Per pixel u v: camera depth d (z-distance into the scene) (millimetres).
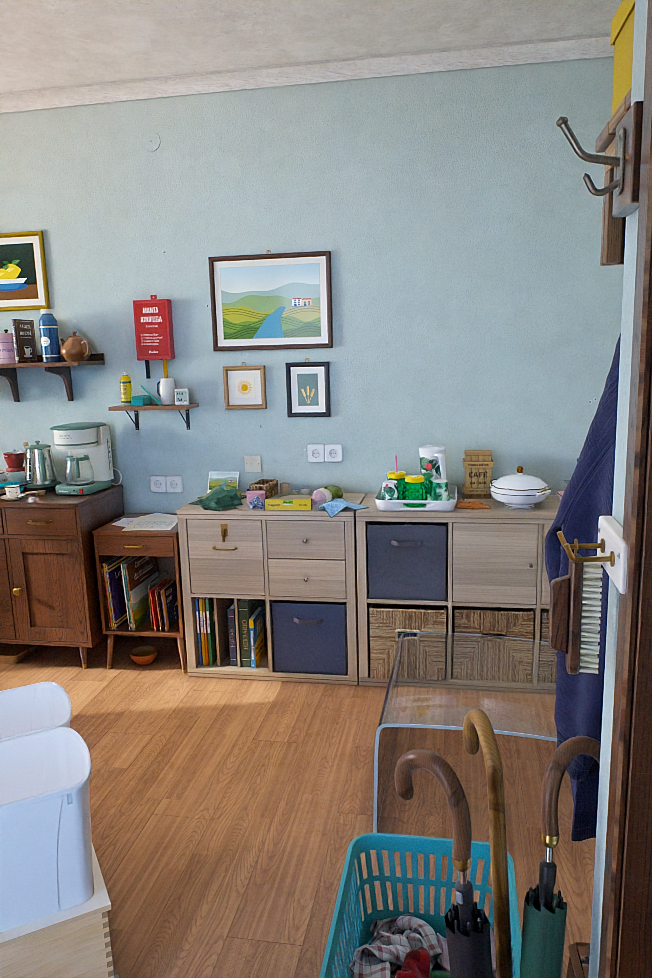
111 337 3435
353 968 1555
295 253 3197
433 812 2243
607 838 849
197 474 3493
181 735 2739
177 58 2920
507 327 3120
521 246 3048
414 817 2222
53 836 1468
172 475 3516
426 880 1755
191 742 2687
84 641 3260
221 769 2507
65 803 1466
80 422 3432
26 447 3396
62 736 1688
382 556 2989
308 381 3306
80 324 3449
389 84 3015
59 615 3266
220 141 3177
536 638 2934
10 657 3406
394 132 3048
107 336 3438
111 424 3520
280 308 3264
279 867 2020
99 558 3238
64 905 1516
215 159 3195
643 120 703
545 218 3011
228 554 3096
